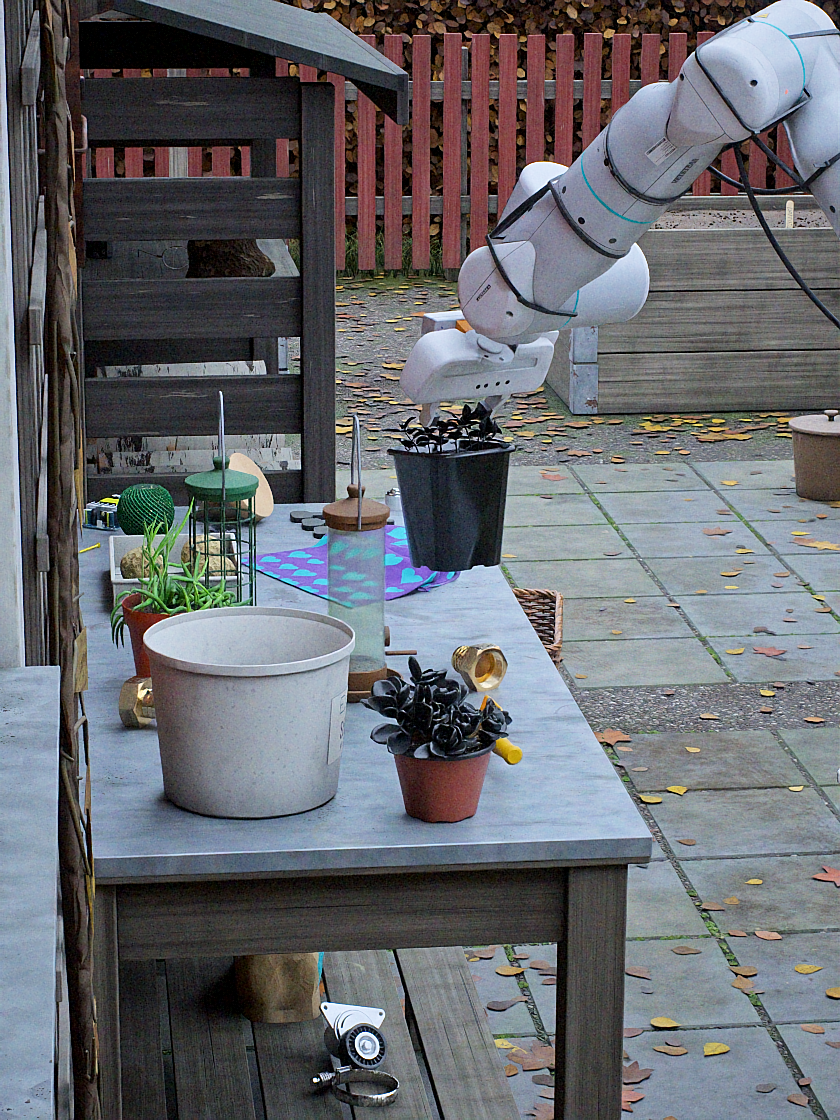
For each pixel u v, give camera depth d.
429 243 11.175
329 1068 3.518
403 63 11.696
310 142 4.099
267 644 2.870
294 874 2.657
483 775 2.726
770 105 2.672
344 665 2.745
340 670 2.736
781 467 8.007
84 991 2.027
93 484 4.212
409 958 3.862
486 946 4.571
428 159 11.086
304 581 3.584
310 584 3.570
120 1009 3.691
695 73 2.683
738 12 11.726
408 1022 4.166
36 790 1.474
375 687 2.743
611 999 2.742
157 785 2.825
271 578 3.606
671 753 5.526
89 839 2.081
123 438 4.710
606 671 6.060
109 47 5.272
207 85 4.078
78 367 2.190
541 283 2.916
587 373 8.683
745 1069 4.117
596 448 8.238
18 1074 1.138
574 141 11.778
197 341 5.438
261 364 5.263
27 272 1.858
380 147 11.902
